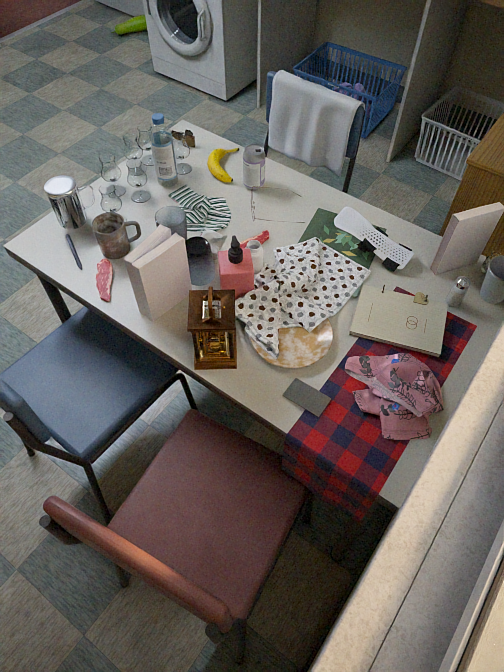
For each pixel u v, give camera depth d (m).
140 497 1.252
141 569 0.834
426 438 1.056
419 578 0.626
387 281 1.308
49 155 2.799
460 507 0.677
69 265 1.329
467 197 1.647
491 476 0.702
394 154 2.803
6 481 1.751
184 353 1.175
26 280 2.276
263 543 1.192
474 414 0.756
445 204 2.596
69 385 1.430
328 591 1.563
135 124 2.975
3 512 1.691
